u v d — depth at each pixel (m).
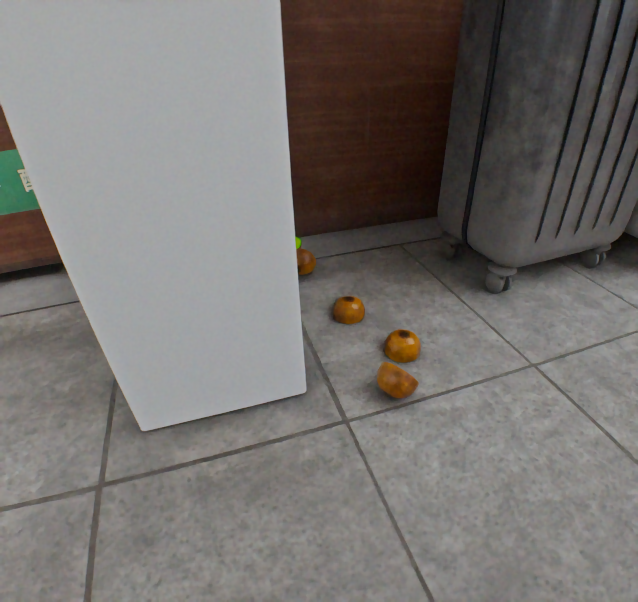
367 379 0.547
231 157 0.329
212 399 0.475
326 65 0.755
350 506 0.394
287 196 0.364
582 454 0.433
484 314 0.670
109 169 0.302
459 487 0.408
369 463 0.437
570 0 0.439
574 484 0.403
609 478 0.405
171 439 0.466
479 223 0.680
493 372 0.552
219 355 0.441
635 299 0.698
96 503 0.396
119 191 0.314
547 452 0.438
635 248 0.878
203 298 0.395
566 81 0.498
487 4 0.539
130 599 0.318
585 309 0.675
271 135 0.329
